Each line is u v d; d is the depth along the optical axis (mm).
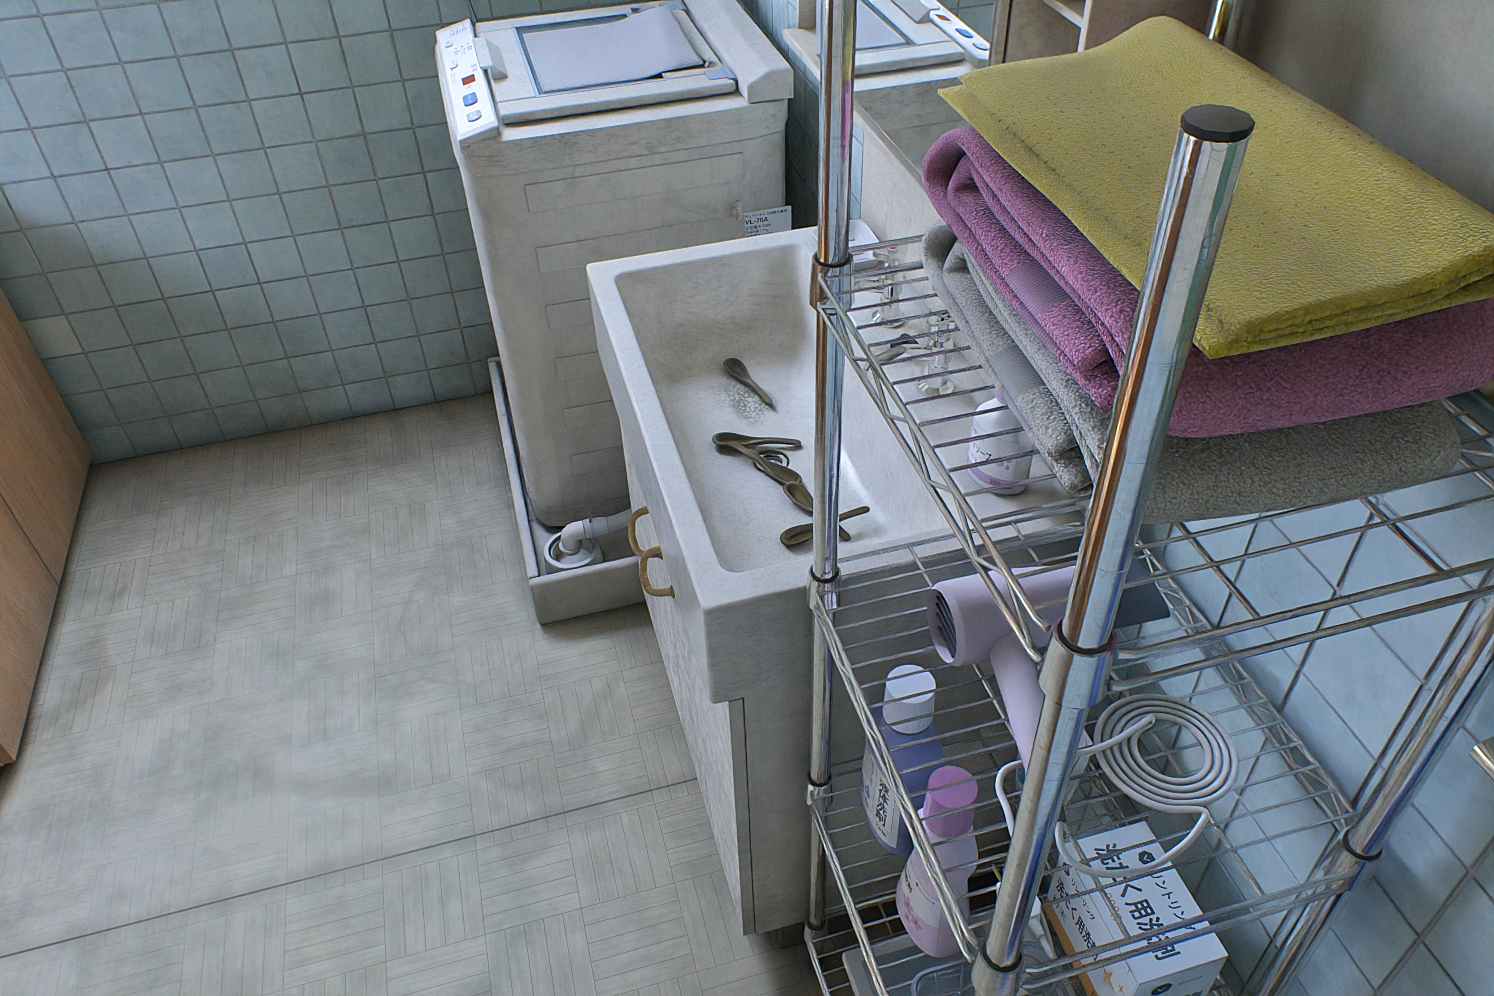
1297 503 681
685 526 1343
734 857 1642
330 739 2148
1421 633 871
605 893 1896
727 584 1270
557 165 1910
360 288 2684
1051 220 707
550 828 1992
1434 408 701
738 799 1503
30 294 2479
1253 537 1056
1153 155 712
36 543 2332
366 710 2198
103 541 2580
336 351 2772
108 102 2277
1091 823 1530
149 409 2734
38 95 2235
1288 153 689
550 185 1932
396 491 2683
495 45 2100
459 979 1792
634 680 2236
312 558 2520
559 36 2163
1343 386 626
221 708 2211
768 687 1361
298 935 1855
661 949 1821
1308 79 869
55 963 1830
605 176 1949
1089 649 616
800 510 1581
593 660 2277
